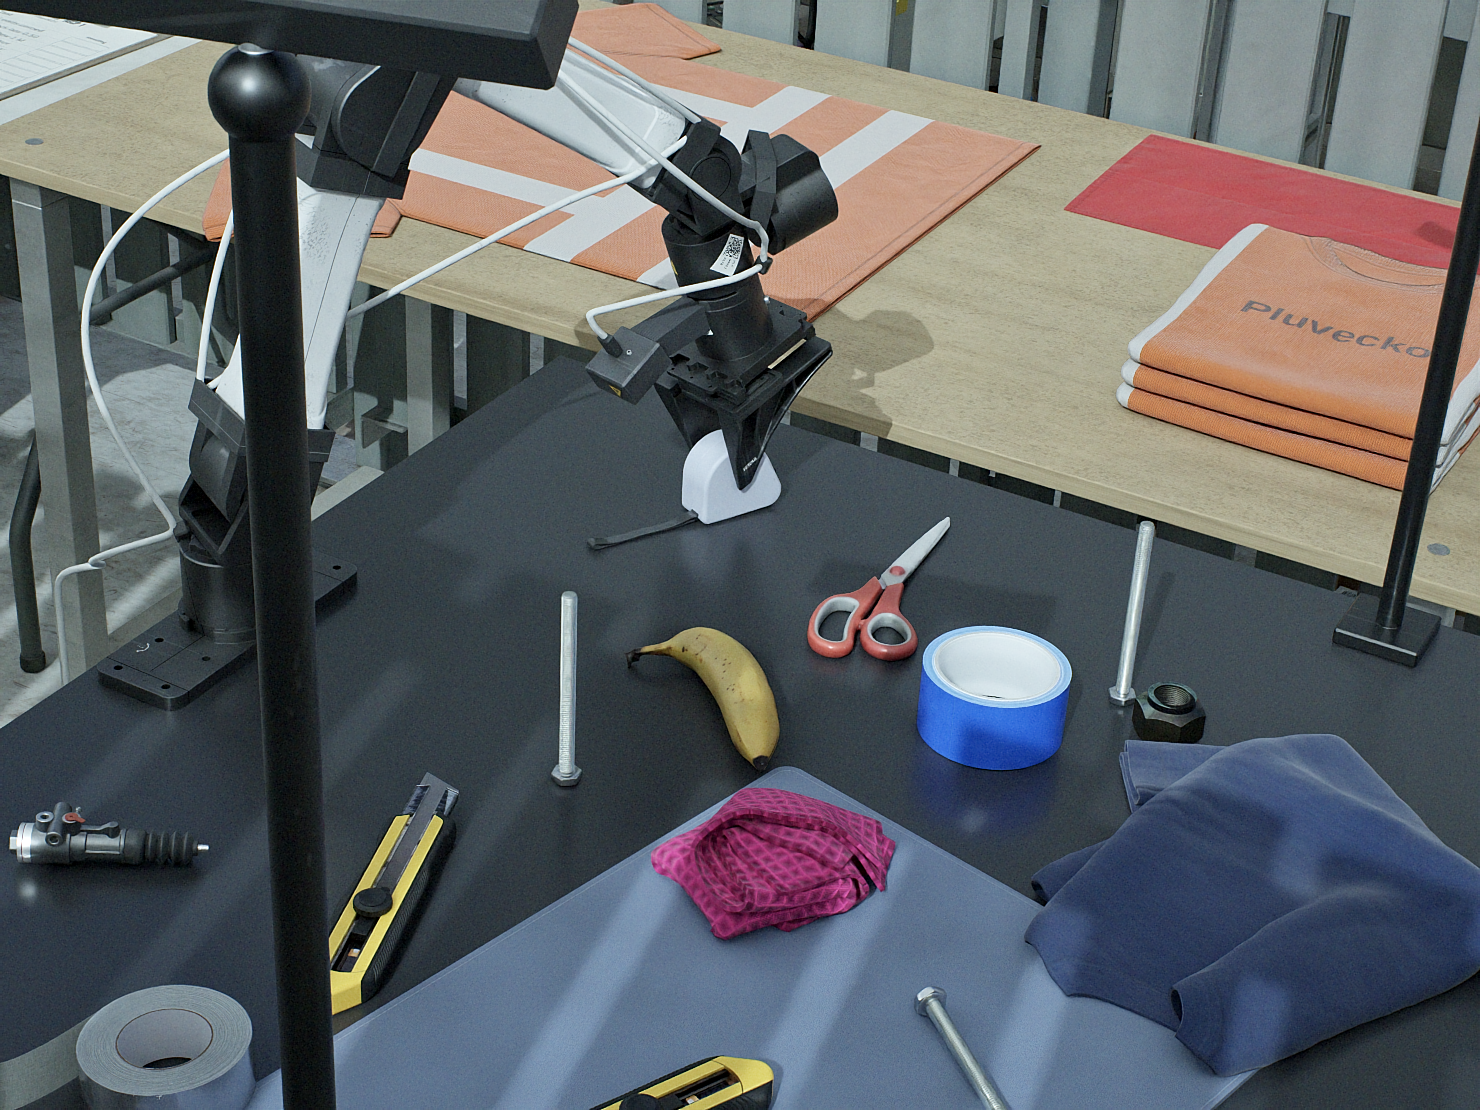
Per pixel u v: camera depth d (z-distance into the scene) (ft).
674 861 4.902
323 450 5.452
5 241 12.120
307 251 5.248
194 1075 4.276
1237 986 4.587
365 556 5.975
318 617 5.738
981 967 4.779
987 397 7.056
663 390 6.118
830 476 6.416
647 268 7.649
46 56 9.504
